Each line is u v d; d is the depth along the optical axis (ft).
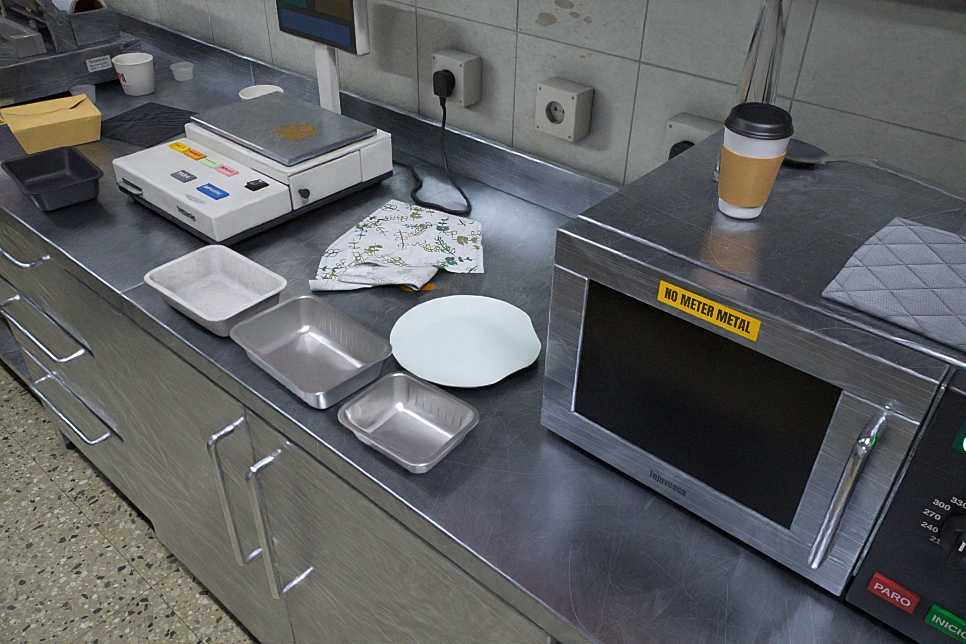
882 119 3.331
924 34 3.092
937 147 3.237
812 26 3.357
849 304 2.191
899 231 2.542
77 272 4.181
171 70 6.798
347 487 3.082
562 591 2.507
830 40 3.332
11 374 7.903
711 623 2.422
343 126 4.777
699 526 2.737
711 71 3.746
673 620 2.428
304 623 4.234
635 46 3.955
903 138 3.309
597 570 2.576
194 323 3.687
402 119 5.261
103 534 6.271
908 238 2.504
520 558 2.610
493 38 4.542
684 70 3.836
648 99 4.038
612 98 4.181
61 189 4.530
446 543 2.717
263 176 4.475
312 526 3.522
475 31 4.608
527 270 4.141
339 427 3.118
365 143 4.702
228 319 3.504
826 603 2.489
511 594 2.569
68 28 6.056
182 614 5.689
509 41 4.474
